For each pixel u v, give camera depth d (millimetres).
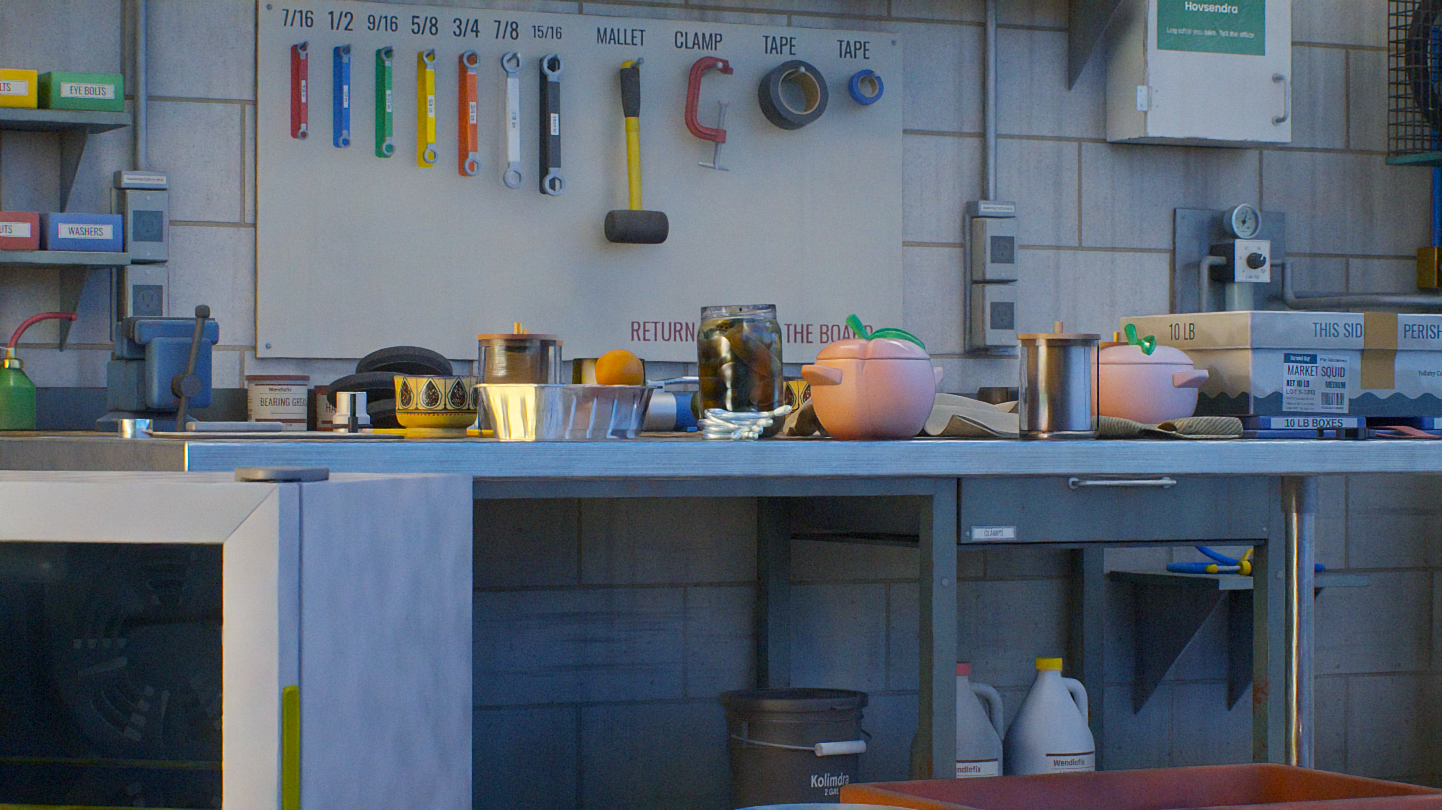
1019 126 6340
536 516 5912
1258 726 5821
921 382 3510
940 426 3777
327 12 5730
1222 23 6367
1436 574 6760
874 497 5819
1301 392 3936
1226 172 6542
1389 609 6709
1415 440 3728
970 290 6279
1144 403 3873
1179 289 6480
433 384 3574
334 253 5735
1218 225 6519
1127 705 6442
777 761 5578
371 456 3193
